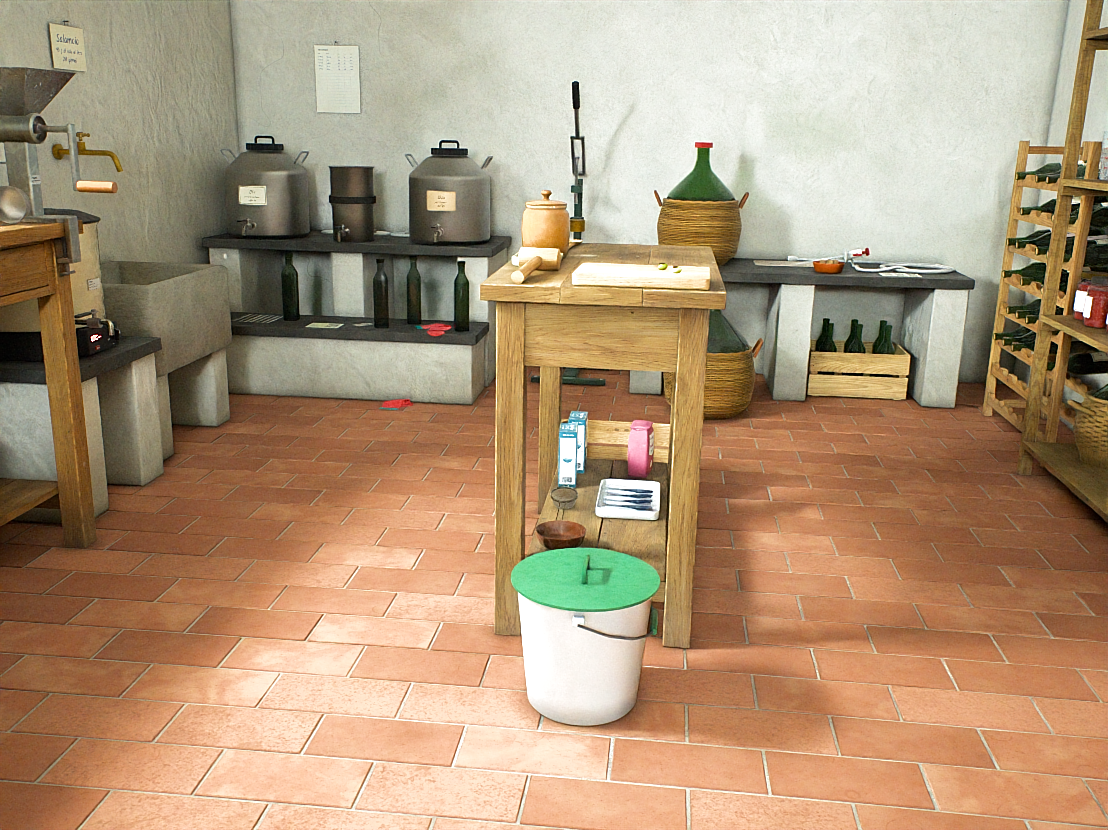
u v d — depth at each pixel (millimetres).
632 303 2100
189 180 4542
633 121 4798
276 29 4876
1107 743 1992
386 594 2557
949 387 4416
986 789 1842
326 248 4552
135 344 3188
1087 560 2856
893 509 3216
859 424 4172
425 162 4533
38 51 3444
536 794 1797
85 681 2136
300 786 1807
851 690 2158
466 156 4587
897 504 3259
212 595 2534
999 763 1920
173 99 4369
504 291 2124
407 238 4790
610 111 4799
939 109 4636
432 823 1722
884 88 4639
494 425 4055
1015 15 4507
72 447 2728
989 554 2884
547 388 3005
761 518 3117
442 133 4911
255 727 1981
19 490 2730
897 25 4567
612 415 4224
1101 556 2886
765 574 2718
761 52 4659
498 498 2274
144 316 3357
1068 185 3256
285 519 3033
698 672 2214
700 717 2045
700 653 2296
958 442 3946
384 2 4789
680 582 2276
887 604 2558
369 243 4545
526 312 2167
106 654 2246
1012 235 4137
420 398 4353
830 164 4747
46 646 2276
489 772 1855
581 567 2076
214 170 4786
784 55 4651
